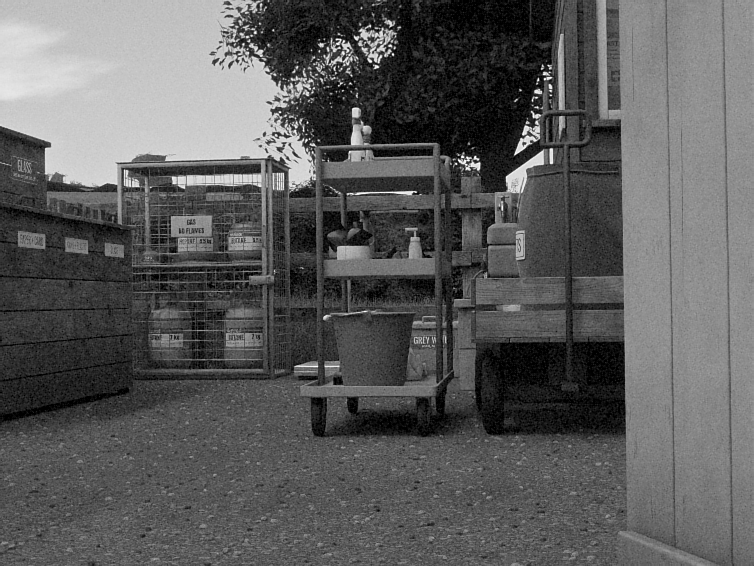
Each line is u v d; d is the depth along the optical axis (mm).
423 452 3320
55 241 4854
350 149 4068
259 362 6864
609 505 2457
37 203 5757
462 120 20346
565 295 3570
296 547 2076
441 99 20134
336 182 4209
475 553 2008
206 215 6930
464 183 7247
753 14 1082
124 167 6770
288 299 7152
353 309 7280
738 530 1114
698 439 1184
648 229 1282
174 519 2360
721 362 1141
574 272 3714
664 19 1244
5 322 4375
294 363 7620
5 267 4380
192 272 6719
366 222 4512
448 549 2033
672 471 1236
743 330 1104
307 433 3889
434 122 20371
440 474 2931
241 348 6823
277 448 3477
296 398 5319
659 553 1219
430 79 21544
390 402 5047
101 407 4971
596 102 4735
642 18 1290
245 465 3137
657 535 1267
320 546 2068
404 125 21197
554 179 3761
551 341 3619
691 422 1197
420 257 4196
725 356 1134
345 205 4630
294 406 4910
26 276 4565
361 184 4292
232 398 5364
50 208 6103
